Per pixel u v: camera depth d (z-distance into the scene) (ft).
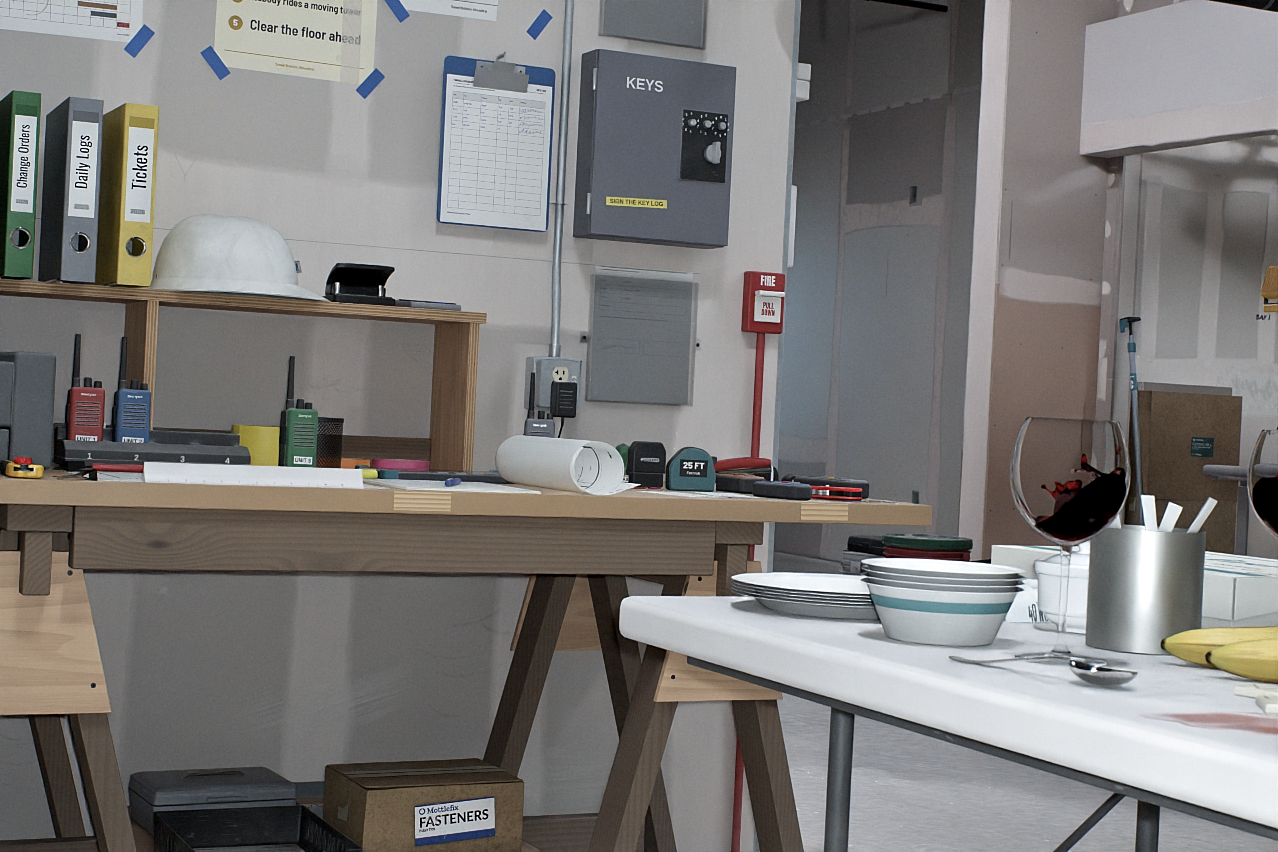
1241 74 30.218
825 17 44.625
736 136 13.228
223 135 11.766
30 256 10.364
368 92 12.135
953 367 39.498
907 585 5.730
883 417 41.744
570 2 12.628
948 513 39.439
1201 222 34.866
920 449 40.435
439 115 12.339
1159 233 34.473
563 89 12.631
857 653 5.485
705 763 13.248
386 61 12.184
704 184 12.824
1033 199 33.317
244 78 11.811
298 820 10.756
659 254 13.008
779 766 10.884
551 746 12.772
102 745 9.318
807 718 20.366
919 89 41.034
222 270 11.019
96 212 10.501
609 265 12.857
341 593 12.145
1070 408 33.755
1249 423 35.443
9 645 9.088
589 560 10.174
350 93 12.088
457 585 12.469
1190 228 34.764
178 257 11.039
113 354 11.522
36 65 11.299
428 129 12.311
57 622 9.177
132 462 10.430
